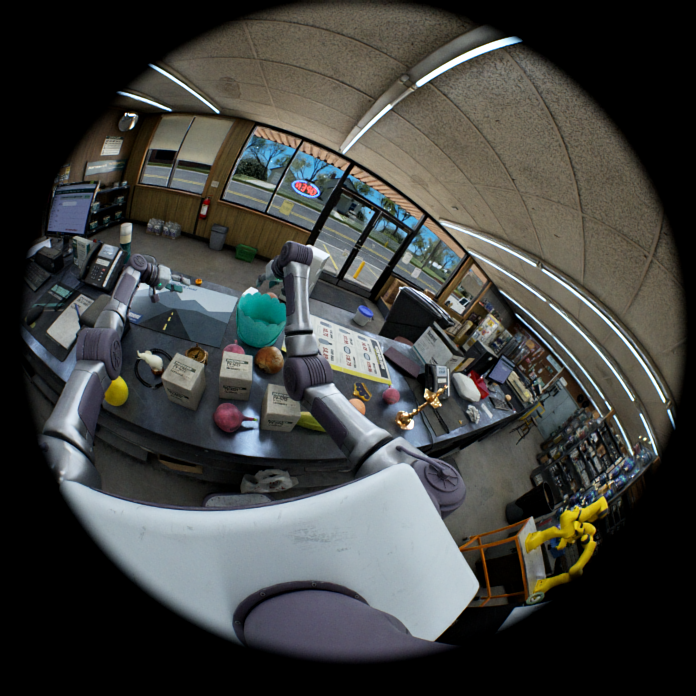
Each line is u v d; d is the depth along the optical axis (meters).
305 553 0.052
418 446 0.635
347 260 4.091
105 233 1.082
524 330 6.717
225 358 0.411
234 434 0.367
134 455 0.429
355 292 4.672
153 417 0.251
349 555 0.059
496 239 2.117
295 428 0.478
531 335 6.359
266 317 0.738
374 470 0.206
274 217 3.090
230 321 0.640
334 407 0.312
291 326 0.406
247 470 0.624
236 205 2.671
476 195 1.511
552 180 0.481
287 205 3.042
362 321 3.441
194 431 0.306
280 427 0.431
